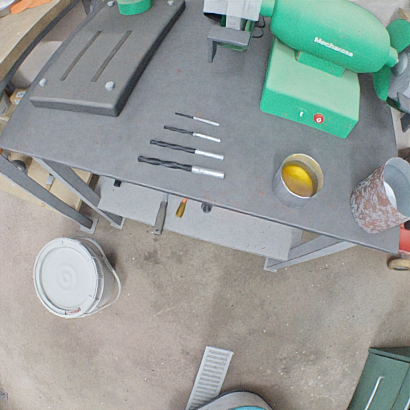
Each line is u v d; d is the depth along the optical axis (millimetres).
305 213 373
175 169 392
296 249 772
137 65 419
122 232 1171
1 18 460
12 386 871
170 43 481
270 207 375
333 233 363
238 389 893
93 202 854
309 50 324
